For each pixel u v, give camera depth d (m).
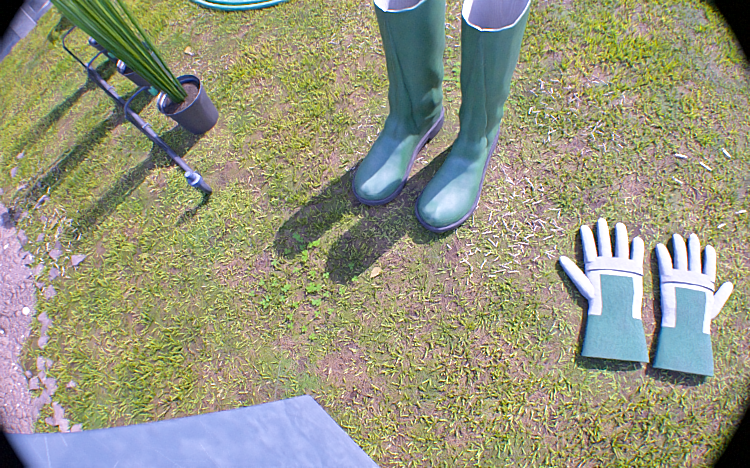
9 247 0.937
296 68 0.975
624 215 0.675
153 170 0.943
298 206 0.818
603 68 0.792
